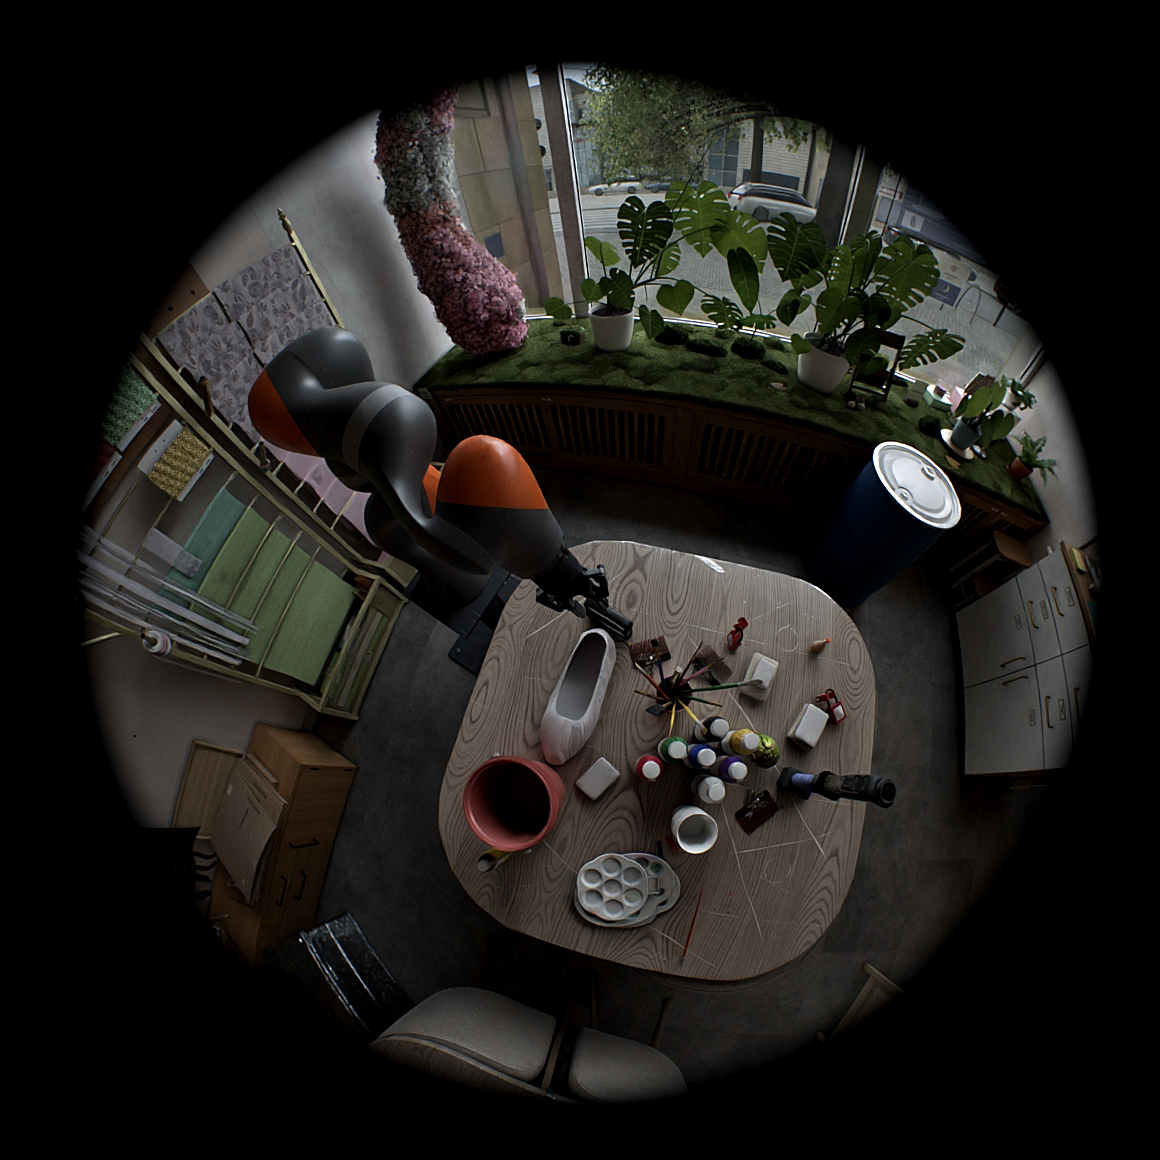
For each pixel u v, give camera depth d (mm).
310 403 333
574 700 791
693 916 531
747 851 583
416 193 889
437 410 1917
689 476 1865
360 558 1629
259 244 625
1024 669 793
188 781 782
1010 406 1006
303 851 1039
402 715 1549
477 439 369
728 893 545
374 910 1081
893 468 1012
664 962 485
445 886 1153
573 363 1621
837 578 1421
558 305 1469
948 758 1081
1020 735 726
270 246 669
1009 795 875
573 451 1975
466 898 1125
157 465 563
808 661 758
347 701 1475
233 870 733
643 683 792
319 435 351
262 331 768
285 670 1242
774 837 587
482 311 1436
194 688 864
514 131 1315
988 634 1058
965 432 1028
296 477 1170
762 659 739
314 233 801
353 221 926
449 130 714
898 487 975
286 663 1248
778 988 776
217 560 864
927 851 908
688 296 1255
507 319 1554
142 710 630
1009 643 910
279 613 1198
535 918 561
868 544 1157
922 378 1505
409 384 1757
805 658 763
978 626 1138
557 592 532
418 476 405
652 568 925
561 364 1625
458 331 1522
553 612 899
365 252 1080
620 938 525
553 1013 836
